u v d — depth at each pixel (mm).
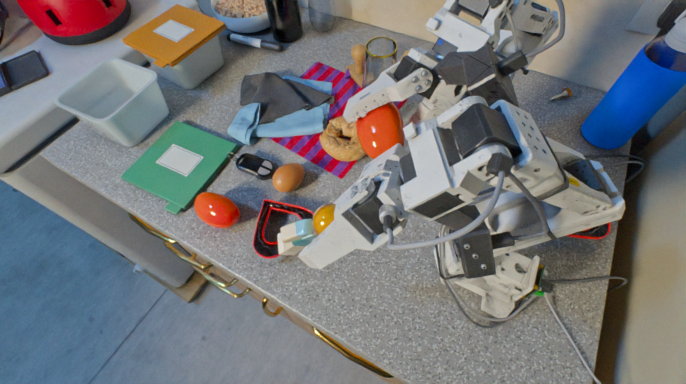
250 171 558
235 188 560
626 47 578
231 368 1230
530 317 431
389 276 468
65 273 1459
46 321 1353
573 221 294
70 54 777
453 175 212
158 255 1138
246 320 1318
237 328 1303
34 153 708
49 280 1445
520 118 225
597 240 467
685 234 430
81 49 785
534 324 427
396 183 239
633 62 474
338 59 728
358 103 331
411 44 744
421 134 238
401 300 450
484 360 408
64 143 634
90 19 752
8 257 1513
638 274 487
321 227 274
